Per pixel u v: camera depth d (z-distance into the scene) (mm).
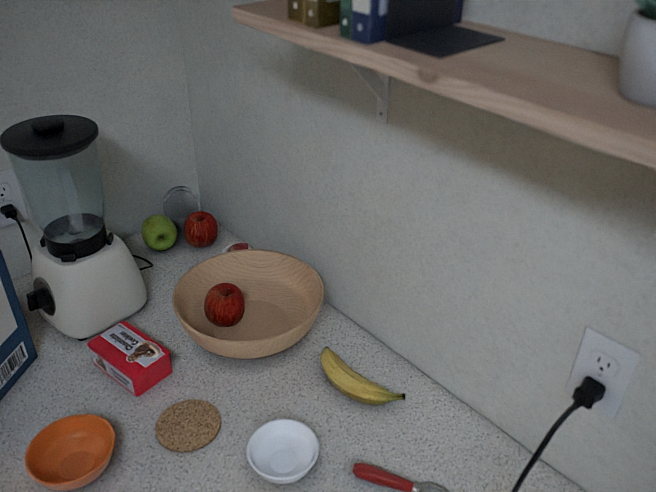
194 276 1128
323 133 1020
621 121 464
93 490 840
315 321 1146
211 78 1232
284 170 1151
